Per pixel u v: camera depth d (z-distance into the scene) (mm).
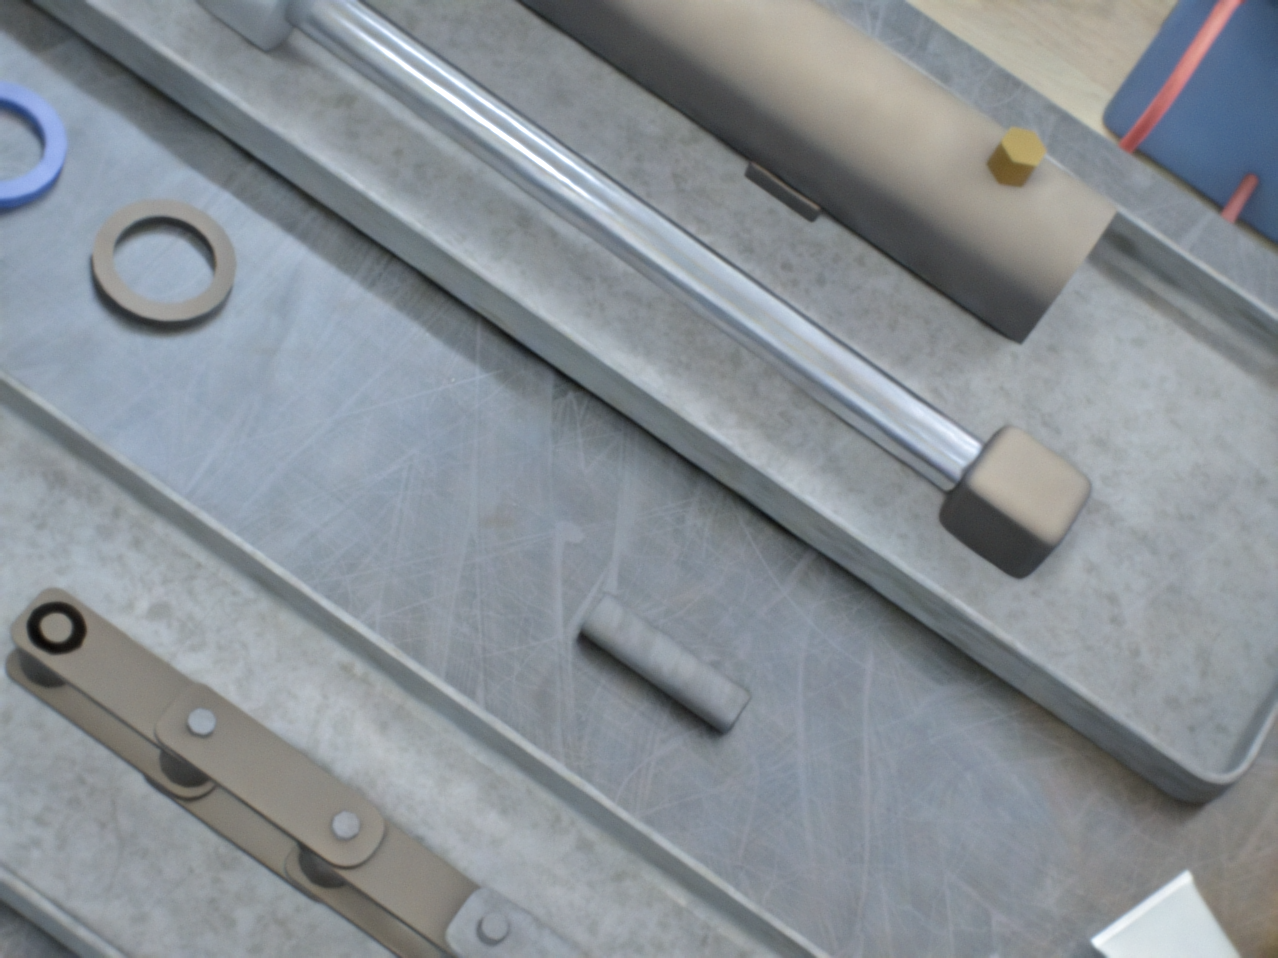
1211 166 1546
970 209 1209
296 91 1223
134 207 1169
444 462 1160
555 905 1076
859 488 1205
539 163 1192
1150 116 1361
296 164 1188
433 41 1256
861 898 1117
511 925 1020
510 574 1143
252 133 1189
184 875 1041
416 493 1149
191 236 1178
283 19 1209
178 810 1053
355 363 1171
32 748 1049
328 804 1023
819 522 1169
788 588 1176
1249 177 1530
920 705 1167
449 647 1120
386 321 1184
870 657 1171
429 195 1216
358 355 1173
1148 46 1518
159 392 1139
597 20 1232
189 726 1020
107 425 1125
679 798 1116
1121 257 1304
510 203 1226
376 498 1143
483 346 1192
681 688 1123
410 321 1188
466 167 1228
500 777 1095
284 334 1168
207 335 1158
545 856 1085
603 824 1091
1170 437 1264
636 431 1193
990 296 1222
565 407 1189
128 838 1042
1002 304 1222
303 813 1019
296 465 1140
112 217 1164
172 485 1121
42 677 1045
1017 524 1171
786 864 1116
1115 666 1198
